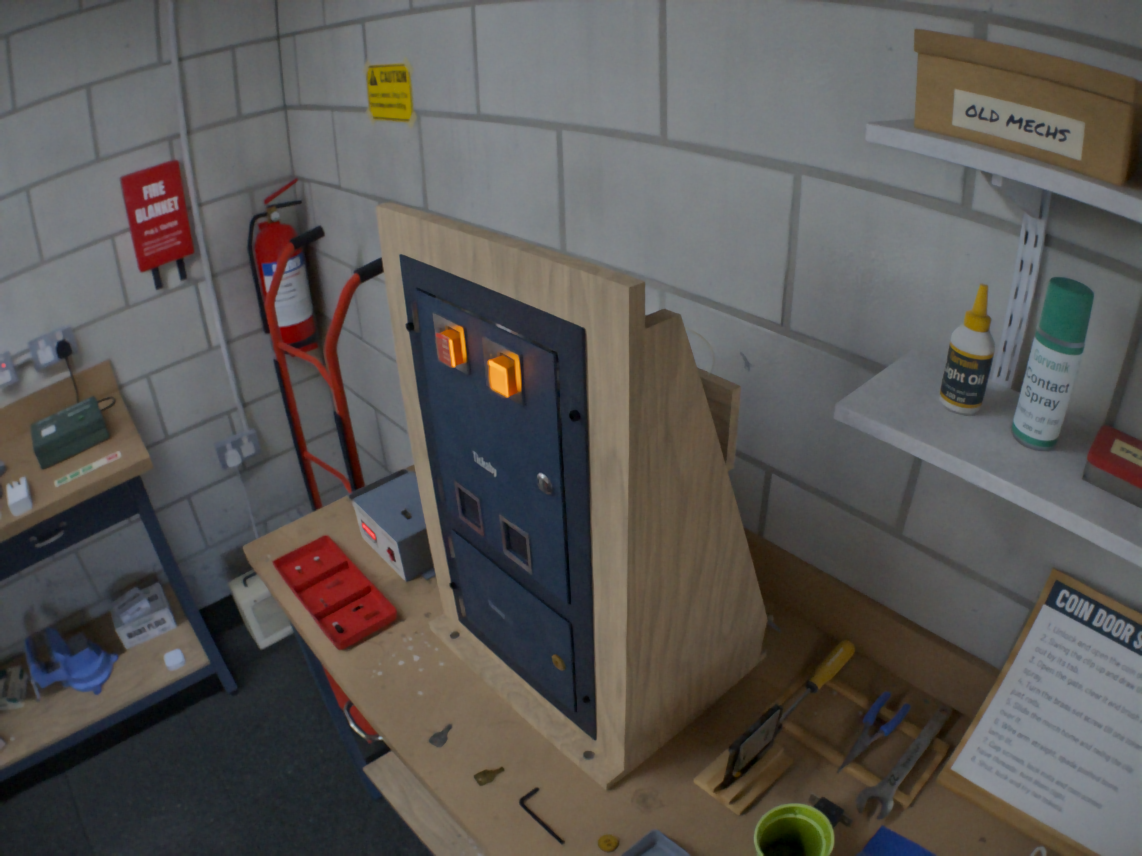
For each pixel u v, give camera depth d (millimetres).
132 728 1882
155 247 1794
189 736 1889
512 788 889
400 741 950
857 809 813
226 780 1771
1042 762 739
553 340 642
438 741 951
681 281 1082
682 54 905
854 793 848
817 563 1088
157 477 2090
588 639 807
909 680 996
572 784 894
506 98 1205
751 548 1160
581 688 872
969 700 917
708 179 967
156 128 1682
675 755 928
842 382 935
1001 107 493
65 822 1532
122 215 1716
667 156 1003
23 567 1446
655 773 904
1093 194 438
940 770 858
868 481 961
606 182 1113
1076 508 553
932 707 953
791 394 1009
